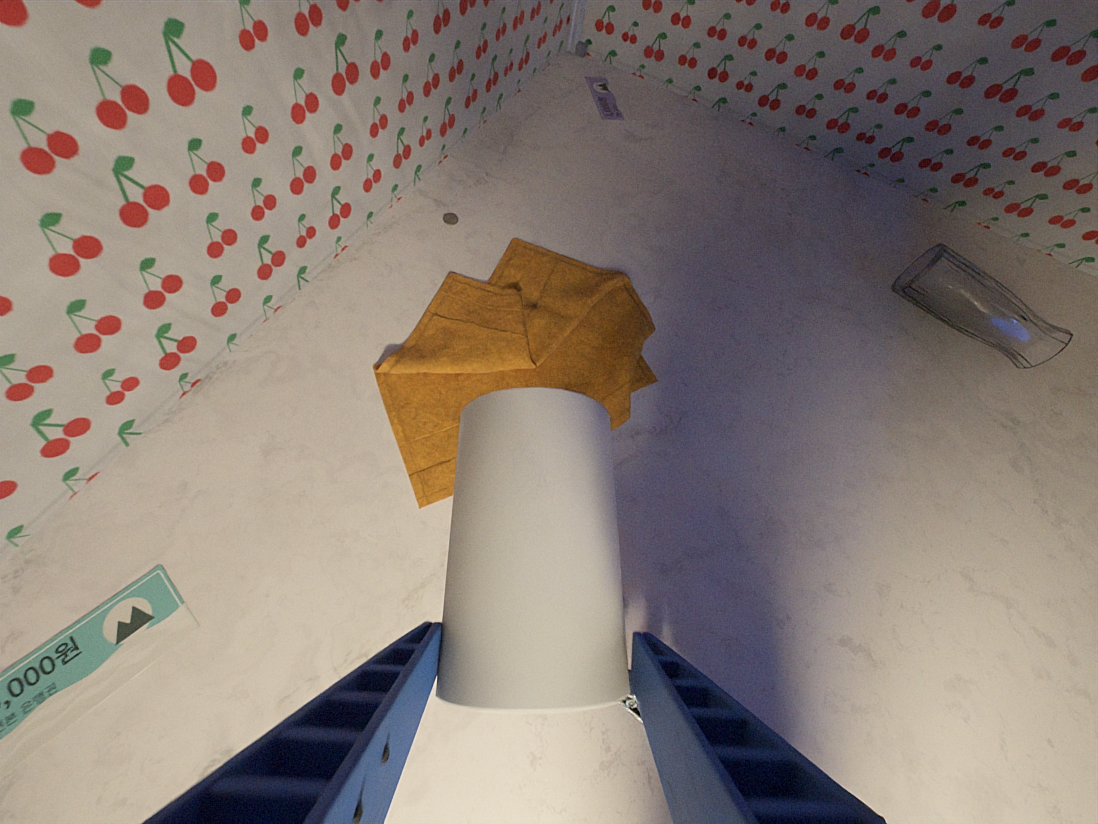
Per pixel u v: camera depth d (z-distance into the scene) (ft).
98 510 1.242
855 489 1.614
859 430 1.737
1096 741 1.333
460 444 0.423
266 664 1.137
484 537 0.350
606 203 2.141
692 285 1.970
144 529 1.237
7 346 0.955
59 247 0.956
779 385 1.783
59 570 1.165
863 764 1.221
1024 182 2.277
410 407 1.509
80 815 0.966
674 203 2.214
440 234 1.898
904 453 1.718
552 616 0.318
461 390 1.566
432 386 1.557
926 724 1.289
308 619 1.195
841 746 1.234
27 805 0.962
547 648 0.308
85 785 0.989
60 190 0.913
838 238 2.272
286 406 1.457
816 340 1.924
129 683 1.081
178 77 1.005
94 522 1.227
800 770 0.203
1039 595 1.525
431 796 1.065
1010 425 1.860
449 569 0.373
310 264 1.657
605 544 0.367
